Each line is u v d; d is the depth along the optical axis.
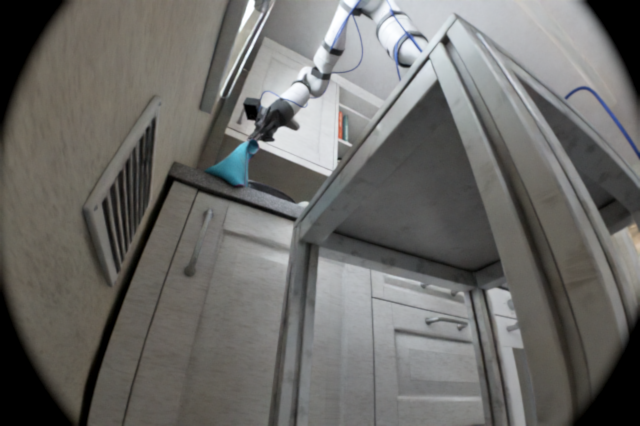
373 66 1.810
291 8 1.547
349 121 1.704
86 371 0.368
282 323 0.414
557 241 0.111
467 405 0.680
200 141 1.066
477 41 0.203
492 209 0.147
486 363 0.523
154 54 0.258
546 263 0.119
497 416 0.463
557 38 1.466
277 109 0.843
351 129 1.751
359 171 0.330
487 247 0.535
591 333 0.088
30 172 0.132
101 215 0.249
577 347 0.096
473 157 0.170
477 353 0.549
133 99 0.252
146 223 0.548
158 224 0.544
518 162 0.140
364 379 0.590
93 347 0.385
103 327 0.424
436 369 0.693
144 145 0.315
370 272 0.752
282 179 1.351
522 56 1.659
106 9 0.144
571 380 0.091
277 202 0.696
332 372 0.570
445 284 0.592
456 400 0.673
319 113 1.470
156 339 0.448
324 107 1.507
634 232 3.103
